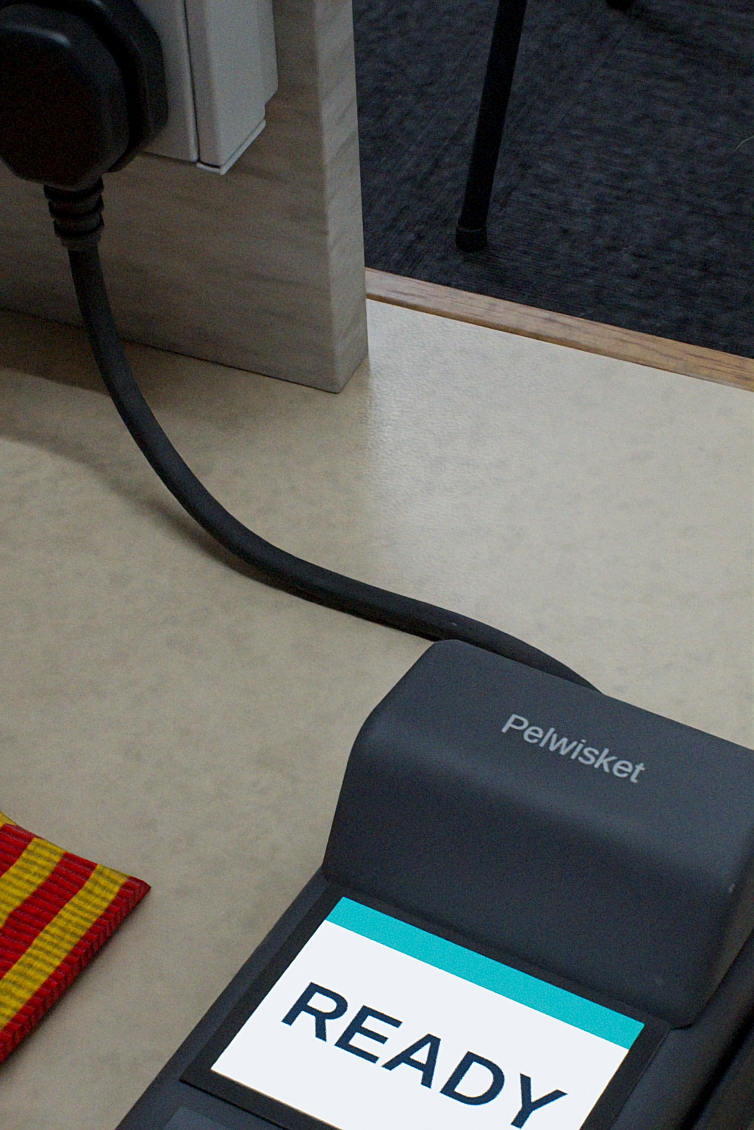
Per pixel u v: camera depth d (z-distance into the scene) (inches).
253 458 24.66
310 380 25.32
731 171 91.42
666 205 90.05
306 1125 17.03
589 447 24.62
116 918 20.34
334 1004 17.72
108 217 25.05
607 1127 16.95
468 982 17.82
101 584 23.46
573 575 23.35
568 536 23.73
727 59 96.67
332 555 23.64
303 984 17.85
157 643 22.88
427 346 25.82
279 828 21.27
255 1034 17.56
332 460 24.60
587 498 24.10
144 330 25.82
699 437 24.68
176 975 20.21
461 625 22.57
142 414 23.35
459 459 24.56
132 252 25.22
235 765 21.80
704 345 84.35
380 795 18.28
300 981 17.87
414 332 25.99
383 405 25.17
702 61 96.63
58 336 26.12
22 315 26.39
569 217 89.72
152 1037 19.78
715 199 90.22
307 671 22.57
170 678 22.56
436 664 18.82
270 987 17.86
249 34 22.11
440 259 88.19
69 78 21.05
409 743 18.24
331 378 25.19
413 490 24.26
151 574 23.53
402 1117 17.04
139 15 21.41
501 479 24.33
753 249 88.05
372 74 96.68
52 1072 19.57
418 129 93.94
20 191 25.31
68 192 22.18
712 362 25.51
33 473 24.60
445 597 23.19
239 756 21.87
